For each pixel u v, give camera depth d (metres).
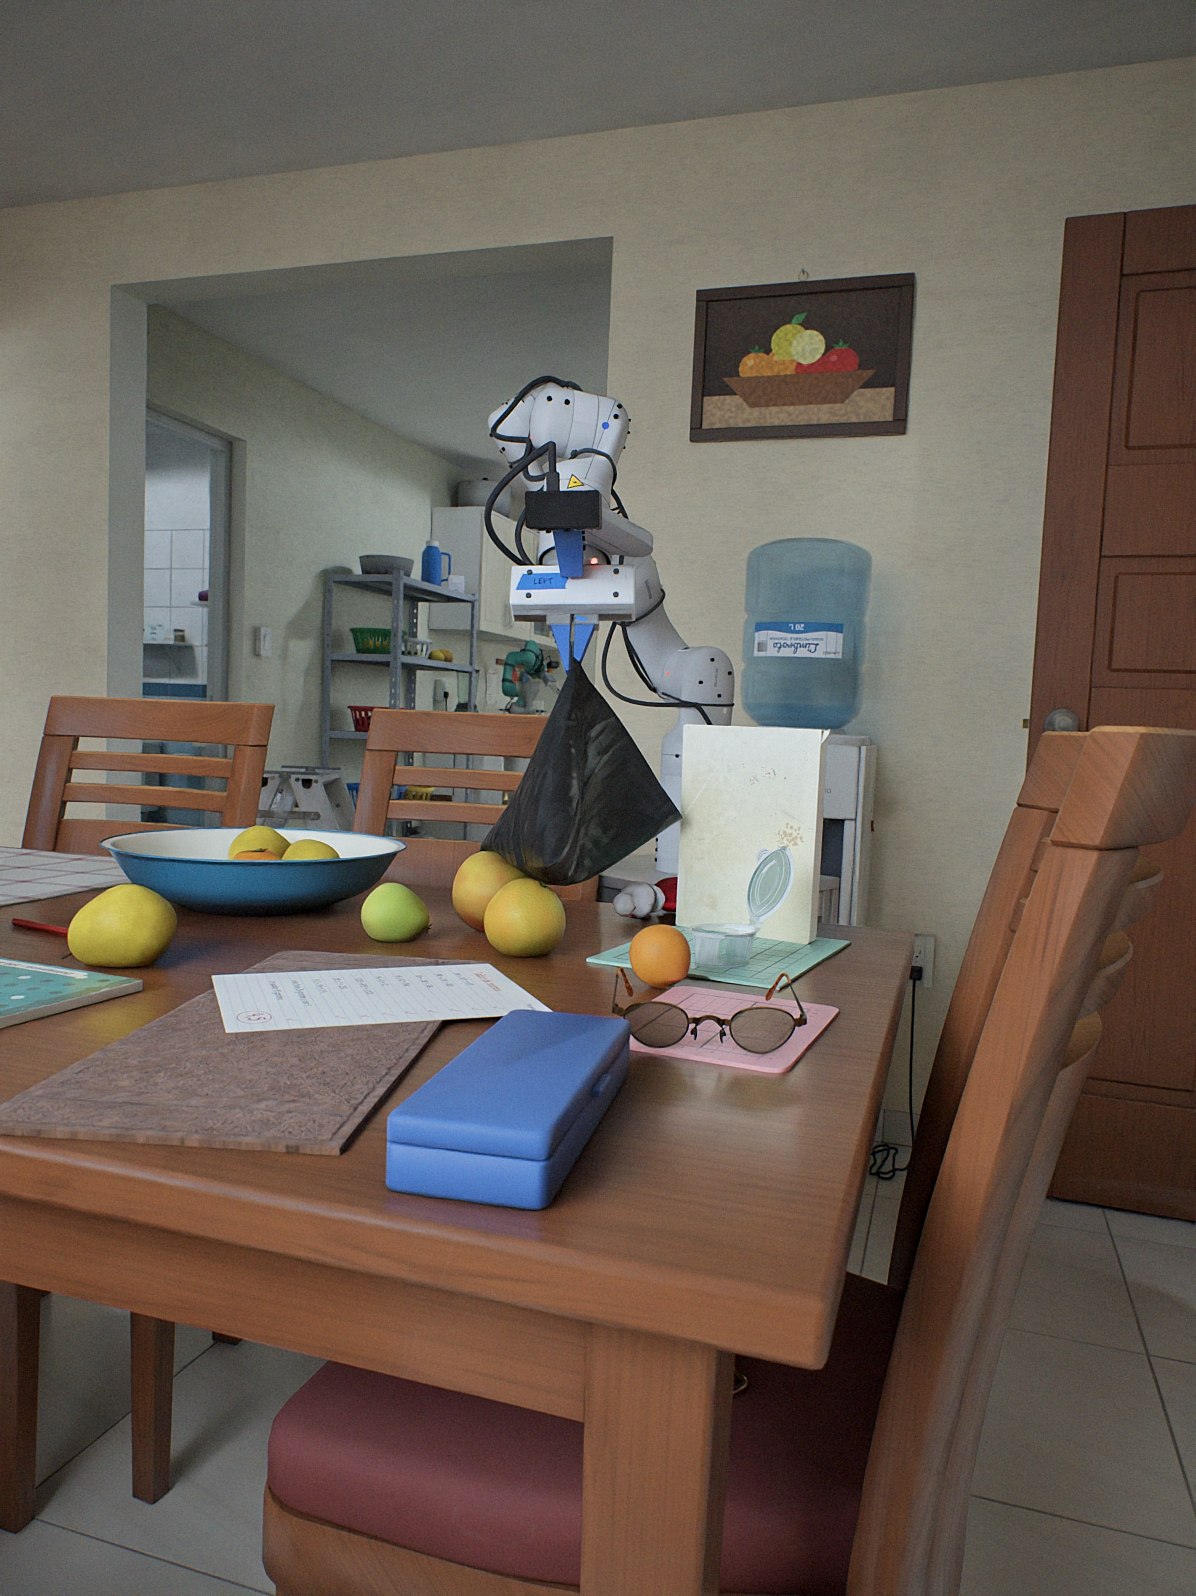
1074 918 0.582
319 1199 0.482
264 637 4.692
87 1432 1.474
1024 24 2.247
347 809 3.904
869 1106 0.635
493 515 6.153
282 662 4.886
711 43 2.354
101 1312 1.766
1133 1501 1.426
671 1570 0.491
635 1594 0.498
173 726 1.767
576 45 2.381
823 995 0.898
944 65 2.396
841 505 2.600
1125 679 2.253
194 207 3.089
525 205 2.794
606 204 2.730
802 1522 0.684
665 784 1.631
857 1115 0.617
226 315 4.102
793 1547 0.679
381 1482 0.712
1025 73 2.411
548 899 0.991
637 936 0.894
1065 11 2.202
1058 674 2.283
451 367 4.597
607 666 2.798
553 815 1.008
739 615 2.688
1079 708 2.273
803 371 2.594
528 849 1.017
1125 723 2.246
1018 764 2.513
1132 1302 1.941
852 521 2.594
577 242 2.770
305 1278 0.550
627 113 2.636
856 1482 0.712
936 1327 0.619
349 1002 0.791
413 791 5.505
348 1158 0.527
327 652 5.176
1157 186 2.362
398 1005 0.789
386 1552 0.713
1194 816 2.217
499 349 4.350
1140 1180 2.284
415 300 3.878
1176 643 2.211
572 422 1.157
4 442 3.338
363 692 5.562
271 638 4.798
